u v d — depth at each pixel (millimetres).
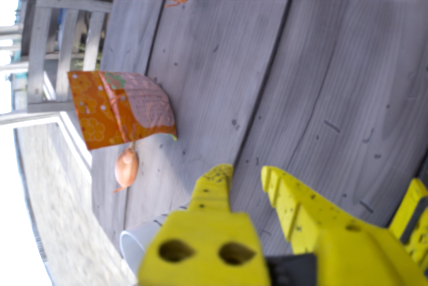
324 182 196
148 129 264
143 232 191
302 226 70
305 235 67
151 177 369
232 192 267
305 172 208
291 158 216
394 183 150
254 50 227
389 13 132
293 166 215
